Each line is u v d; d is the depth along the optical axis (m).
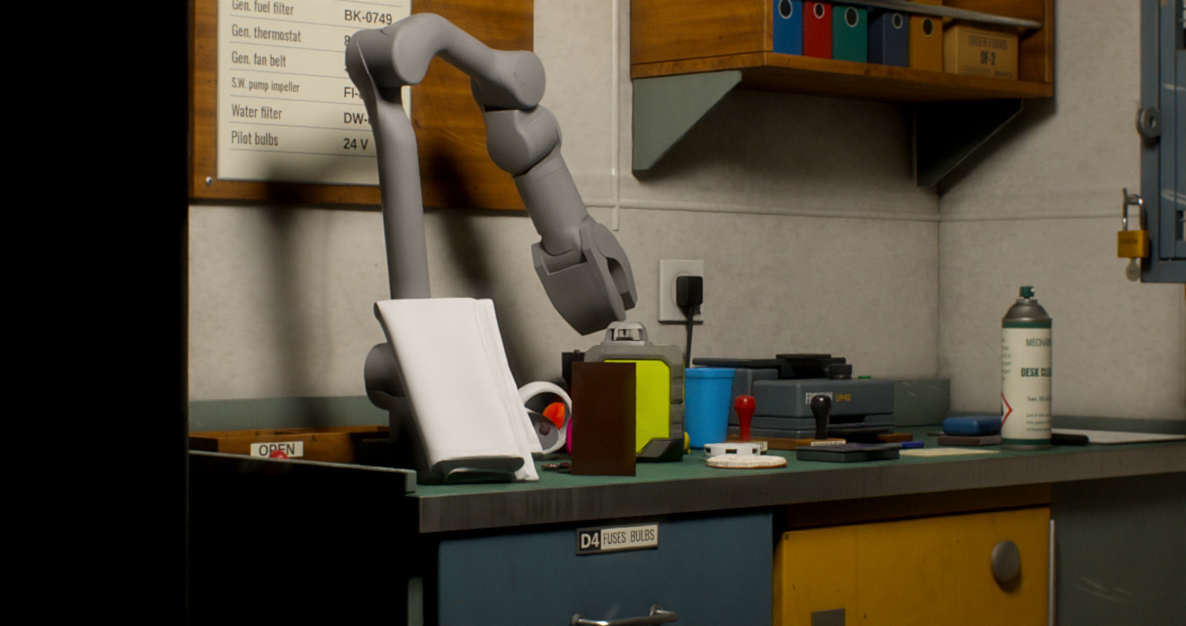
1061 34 3.483
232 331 2.768
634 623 2.400
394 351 2.466
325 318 2.859
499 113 2.781
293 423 2.796
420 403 2.413
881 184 3.556
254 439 2.611
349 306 2.883
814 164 3.454
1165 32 2.961
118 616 0.228
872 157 3.542
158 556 0.231
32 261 0.222
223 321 2.759
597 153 3.161
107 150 0.227
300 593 2.405
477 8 2.996
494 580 2.324
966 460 2.816
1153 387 3.367
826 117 3.471
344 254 2.878
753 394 3.033
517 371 3.068
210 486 2.517
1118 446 3.066
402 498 2.276
